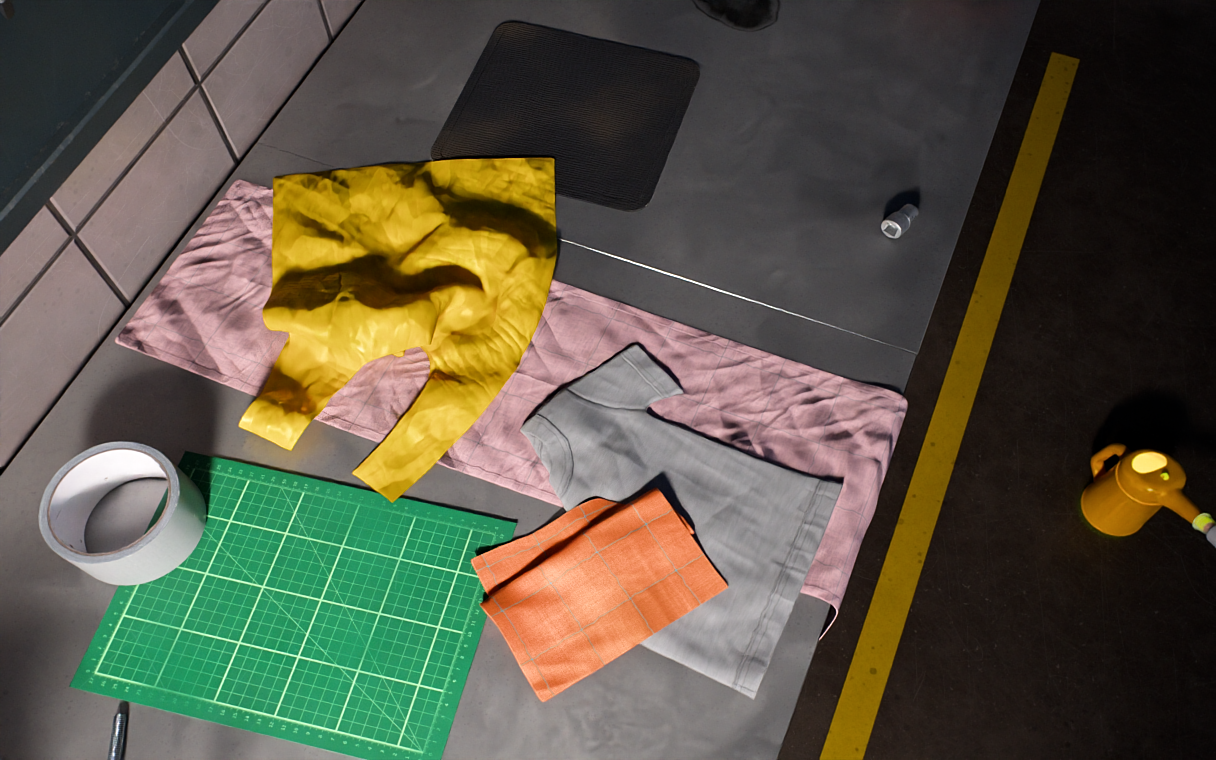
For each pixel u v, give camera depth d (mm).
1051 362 2037
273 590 918
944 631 1791
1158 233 2181
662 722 871
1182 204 2216
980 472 1928
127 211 1034
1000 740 1708
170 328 1043
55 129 889
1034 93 2358
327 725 866
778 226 1106
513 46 1220
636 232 1102
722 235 1101
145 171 1038
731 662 889
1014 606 1812
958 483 1918
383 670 887
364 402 1006
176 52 1018
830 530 945
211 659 890
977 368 2028
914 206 1099
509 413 1002
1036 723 1721
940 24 1245
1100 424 1975
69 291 999
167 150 1057
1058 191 2230
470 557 933
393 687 880
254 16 1109
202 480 966
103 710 873
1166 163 2267
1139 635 1790
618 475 958
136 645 895
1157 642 1784
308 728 865
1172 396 2004
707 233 1102
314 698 876
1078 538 1870
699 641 899
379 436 990
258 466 976
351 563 930
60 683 883
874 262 1086
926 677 1755
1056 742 1708
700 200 1122
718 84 1199
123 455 926
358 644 897
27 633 902
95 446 919
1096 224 2191
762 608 911
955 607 1811
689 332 1044
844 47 1226
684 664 889
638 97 1185
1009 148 2284
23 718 870
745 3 1258
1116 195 2226
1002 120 2321
